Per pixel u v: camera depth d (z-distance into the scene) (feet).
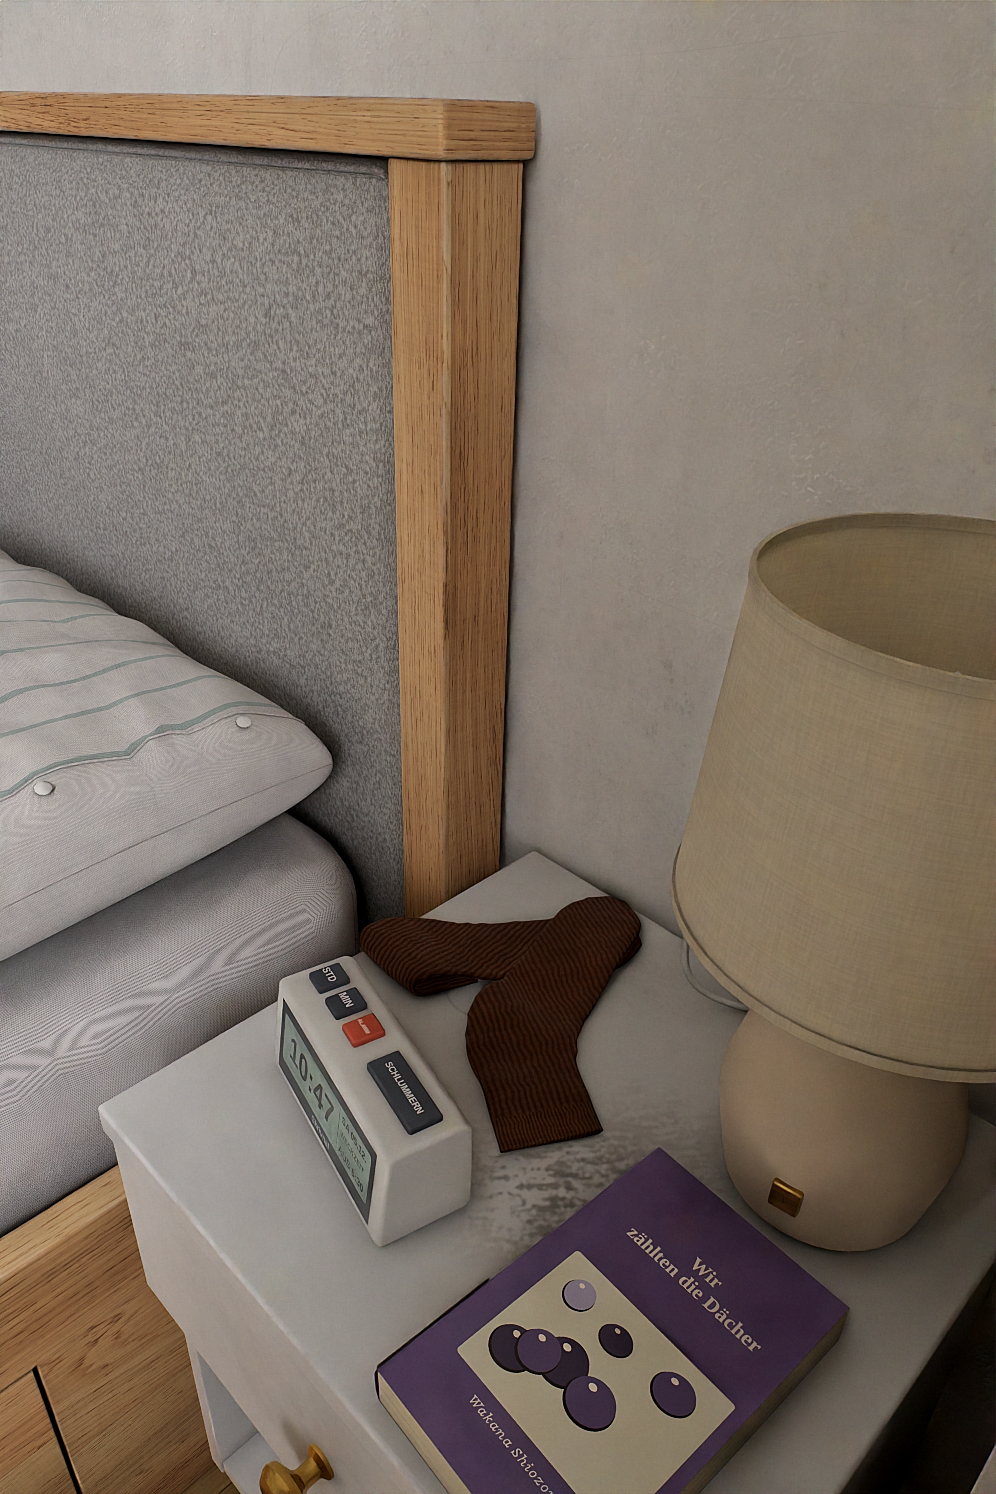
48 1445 2.561
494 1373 1.578
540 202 2.191
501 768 2.808
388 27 2.314
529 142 2.061
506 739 2.881
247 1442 2.826
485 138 1.984
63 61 3.269
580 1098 2.109
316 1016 2.002
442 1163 1.808
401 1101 1.819
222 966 2.611
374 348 2.311
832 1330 1.661
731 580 2.182
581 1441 1.499
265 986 2.706
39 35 3.315
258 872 2.807
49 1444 2.562
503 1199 1.930
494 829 2.891
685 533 2.223
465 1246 1.848
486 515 2.402
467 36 2.176
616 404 2.233
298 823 3.067
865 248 1.761
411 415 2.267
